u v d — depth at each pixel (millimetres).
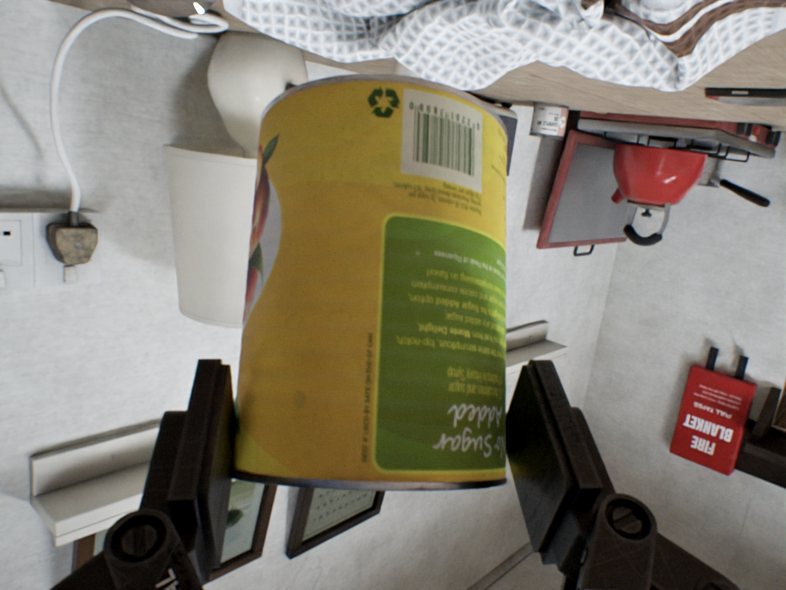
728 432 1798
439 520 1593
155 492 126
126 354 839
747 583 1847
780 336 1721
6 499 770
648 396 1984
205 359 145
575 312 1887
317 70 952
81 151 731
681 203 1855
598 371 2087
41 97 687
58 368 776
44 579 834
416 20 385
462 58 407
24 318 732
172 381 903
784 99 610
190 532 120
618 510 129
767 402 1713
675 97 779
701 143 1558
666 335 1926
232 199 683
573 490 132
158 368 880
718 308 1818
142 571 108
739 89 633
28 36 663
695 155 1320
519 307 1619
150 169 798
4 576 793
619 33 344
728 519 1863
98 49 717
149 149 791
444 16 371
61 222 701
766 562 1806
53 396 781
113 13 598
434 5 376
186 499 117
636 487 2042
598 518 126
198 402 135
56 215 695
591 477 131
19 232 672
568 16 318
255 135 729
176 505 117
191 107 818
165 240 839
